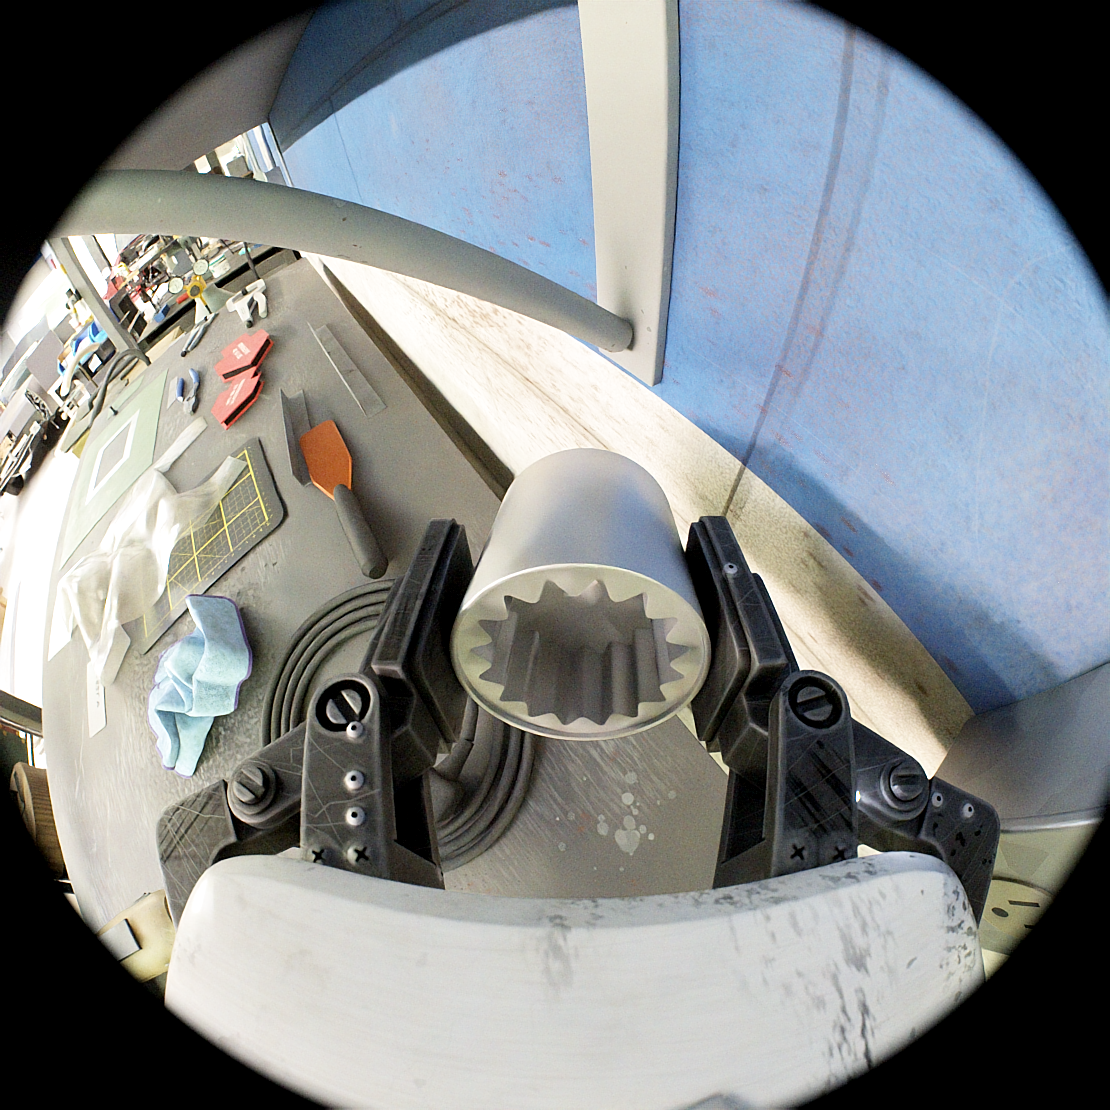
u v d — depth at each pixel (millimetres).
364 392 425
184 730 230
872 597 100
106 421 584
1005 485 50
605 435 189
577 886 198
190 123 172
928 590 80
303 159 356
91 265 3885
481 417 358
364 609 289
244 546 335
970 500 60
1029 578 51
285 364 495
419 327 359
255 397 461
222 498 371
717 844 203
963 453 57
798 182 52
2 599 1511
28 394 1961
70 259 542
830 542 106
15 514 2348
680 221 82
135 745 241
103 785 215
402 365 575
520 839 215
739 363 99
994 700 68
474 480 346
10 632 1399
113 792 214
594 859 206
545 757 239
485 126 103
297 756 53
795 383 87
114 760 231
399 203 211
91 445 545
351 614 287
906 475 73
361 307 619
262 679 273
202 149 336
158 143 160
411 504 340
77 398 3534
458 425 466
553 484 87
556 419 225
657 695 82
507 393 266
